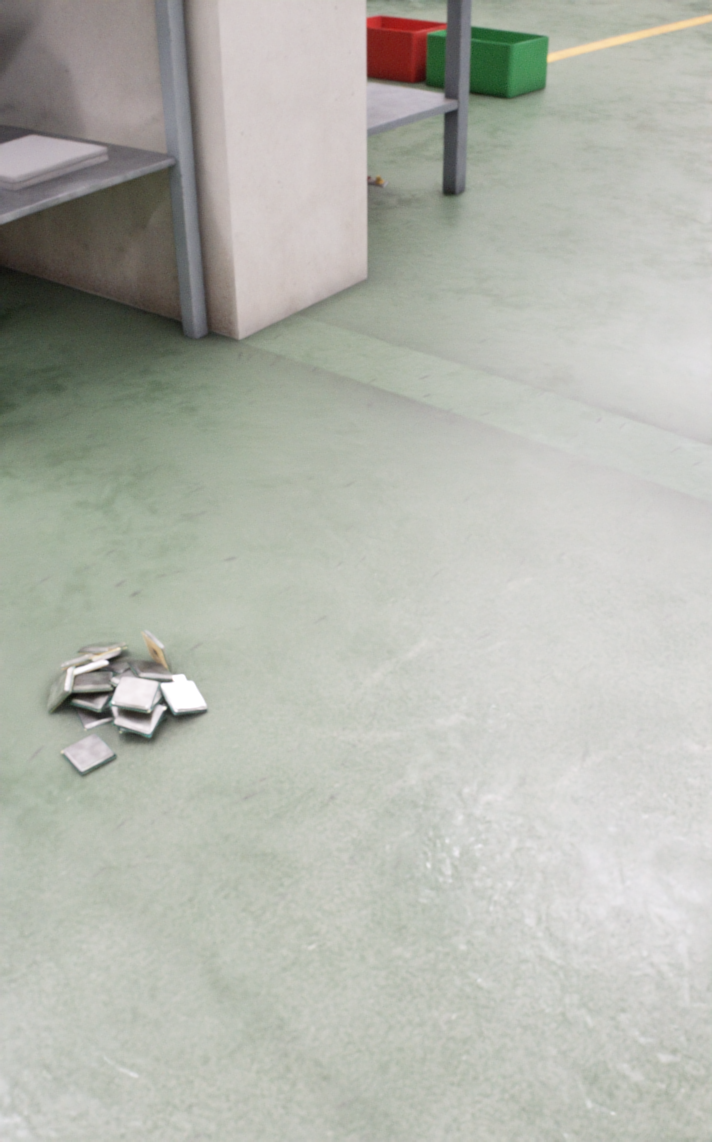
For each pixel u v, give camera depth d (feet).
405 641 3.968
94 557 4.400
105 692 3.644
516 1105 2.541
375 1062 2.644
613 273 6.871
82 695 3.649
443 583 4.244
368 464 4.963
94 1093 2.566
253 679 3.808
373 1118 2.521
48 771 3.454
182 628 4.035
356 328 6.168
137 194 5.987
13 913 3.006
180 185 5.556
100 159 5.416
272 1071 2.625
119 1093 2.568
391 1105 2.548
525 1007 2.766
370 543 4.463
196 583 4.255
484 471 4.909
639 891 3.060
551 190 8.298
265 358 5.863
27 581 4.273
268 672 3.837
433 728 3.609
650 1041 2.671
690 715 3.639
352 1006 2.777
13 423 5.320
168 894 3.070
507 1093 2.568
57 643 3.967
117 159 5.480
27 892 3.067
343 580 4.264
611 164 8.930
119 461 5.007
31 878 3.108
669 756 3.488
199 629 4.030
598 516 4.613
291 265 6.173
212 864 3.159
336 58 5.799
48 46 5.835
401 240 7.350
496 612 4.098
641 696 3.719
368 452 5.049
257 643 3.964
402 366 5.770
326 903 3.046
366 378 5.658
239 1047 2.679
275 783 3.417
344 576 4.285
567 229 7.551
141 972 2.858
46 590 4.225
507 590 4.205
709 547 4.426
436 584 4.239
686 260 7.087
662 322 6.250
